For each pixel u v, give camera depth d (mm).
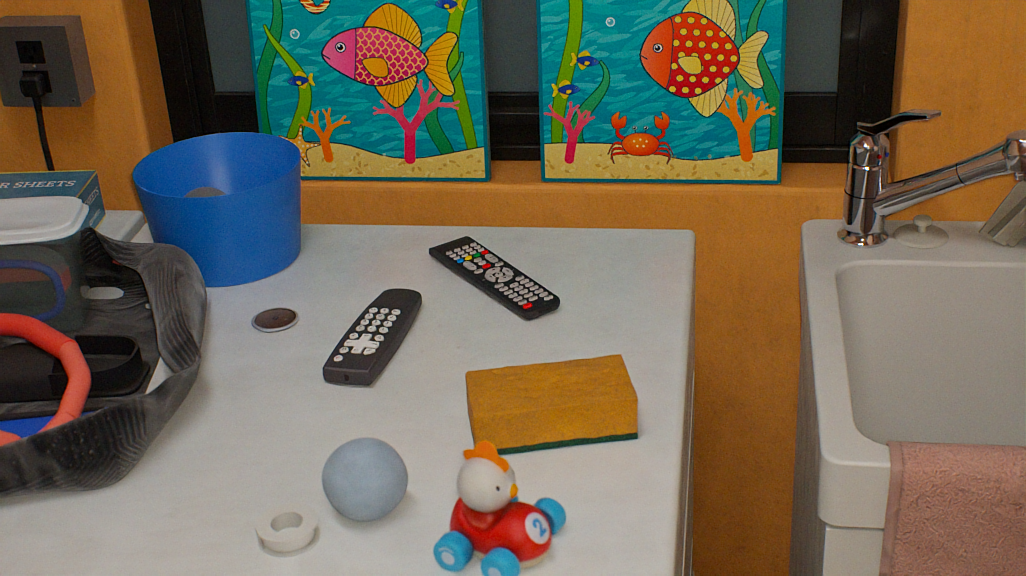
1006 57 1648
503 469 1103
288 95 1826
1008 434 1736
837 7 1745
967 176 1592
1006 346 1688
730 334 1875
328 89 1815
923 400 1733
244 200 1527
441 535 1162
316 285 1572
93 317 1531
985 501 1296
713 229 1806
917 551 1332
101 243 1578
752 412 1927
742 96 1740
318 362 1422
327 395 1365
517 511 1113
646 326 1452
